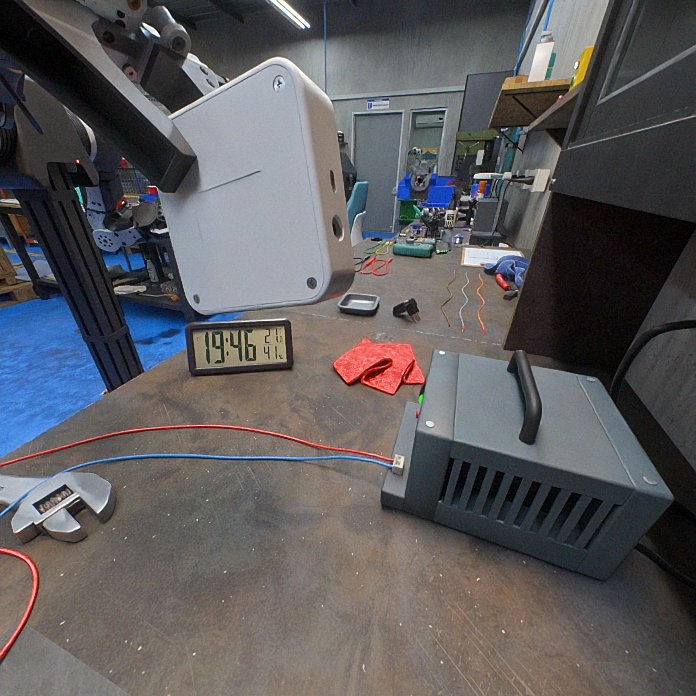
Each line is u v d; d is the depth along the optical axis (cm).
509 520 25.1
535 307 52.5
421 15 497.1
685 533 28.8
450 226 226.7
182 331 245.4
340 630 22.3
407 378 48.5
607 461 21.9
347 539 27.7
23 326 250.4
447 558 26.4
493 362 33.1
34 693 19.8
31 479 31.5
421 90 534.6
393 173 616.3
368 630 22.3
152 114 14.4
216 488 32.0
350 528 28.5
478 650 21.5
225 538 27.7
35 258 436.4
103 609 23.4
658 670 21.0
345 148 619.1
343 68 562.2
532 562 26.3
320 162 13.5
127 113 15.0
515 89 123.6
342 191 15.4
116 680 20.3
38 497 29.4
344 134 608.6
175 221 17.3
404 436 35.0
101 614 23.1
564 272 48.8
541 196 138.7
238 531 28.2
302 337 61.4
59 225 57.6
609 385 48.3
